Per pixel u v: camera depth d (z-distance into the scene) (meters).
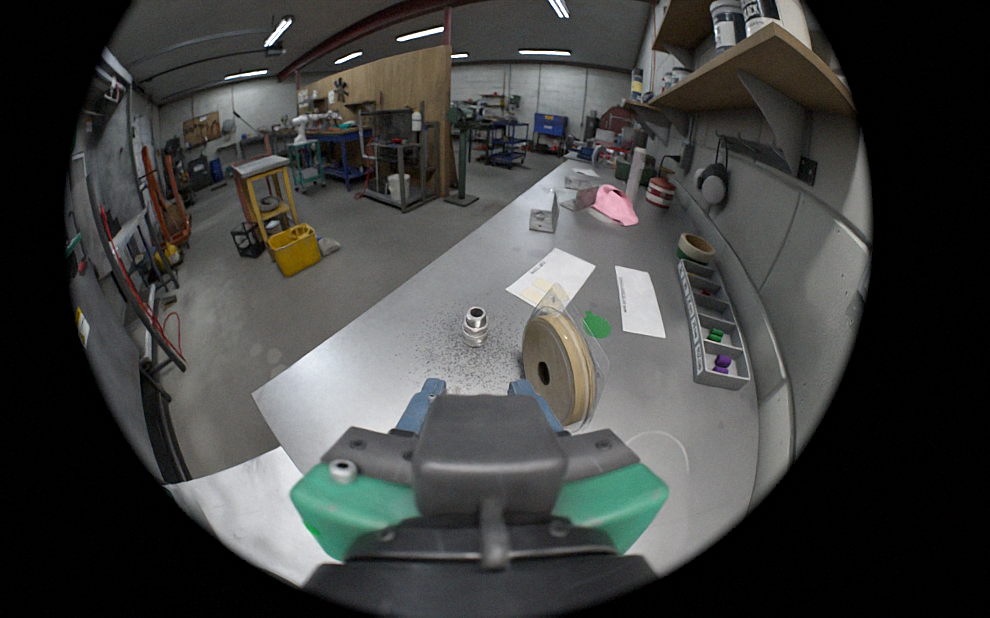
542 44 4.141
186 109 2.928
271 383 0.182
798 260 0.118
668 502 0.060
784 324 0.116
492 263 0.426
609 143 2.545
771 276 0.183
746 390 0.126
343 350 0.248
